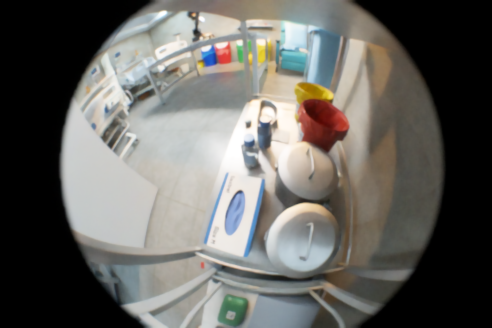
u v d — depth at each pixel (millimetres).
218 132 927
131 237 378
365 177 333
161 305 53
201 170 756
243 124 575
